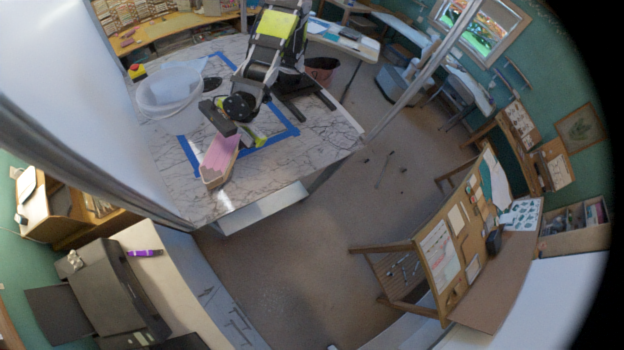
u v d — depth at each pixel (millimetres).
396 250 894
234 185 649
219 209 629
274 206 1322
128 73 813
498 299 354
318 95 742
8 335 141
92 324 506
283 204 1325
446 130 1784
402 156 1683
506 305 282
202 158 674
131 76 739
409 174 1632
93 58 366
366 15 2031
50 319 403
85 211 774
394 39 2044
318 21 1243
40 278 529
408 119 1818
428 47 1085
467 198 743
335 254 1453
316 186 1183
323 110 731
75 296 566
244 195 640
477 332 351
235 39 871
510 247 508
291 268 1430
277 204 1325
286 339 1265
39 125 100
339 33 1186
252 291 1385
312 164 668
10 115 65
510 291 315
